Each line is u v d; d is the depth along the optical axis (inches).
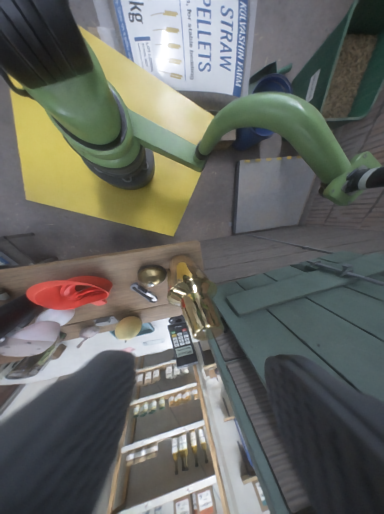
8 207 34.84
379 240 29.36
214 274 23.21
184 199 15.94
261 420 6.93
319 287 11.61
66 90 4.87
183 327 18.18
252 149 38.24
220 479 41.10
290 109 4.28
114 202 14.66
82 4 21.72
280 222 51.61
